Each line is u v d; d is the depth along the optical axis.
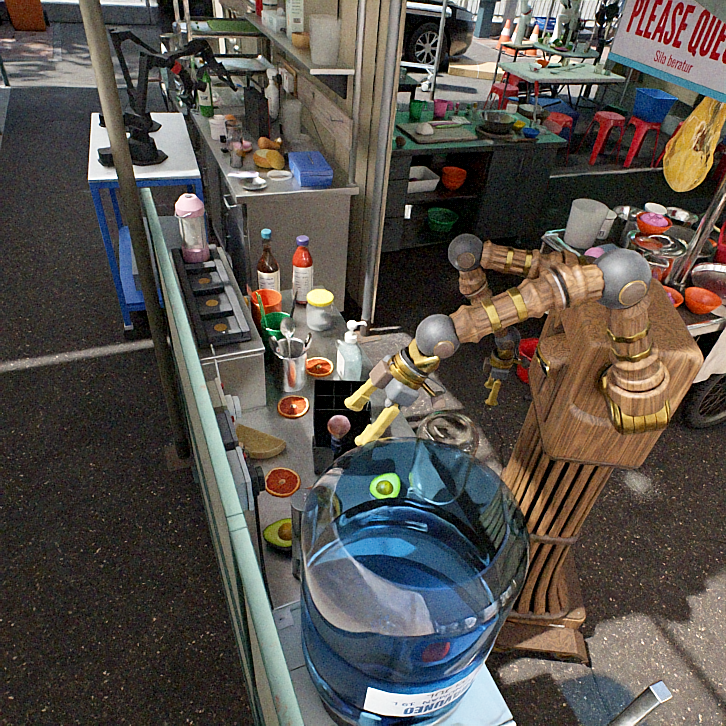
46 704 1.685
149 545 2.108
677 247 2.249
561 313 1.312
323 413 1.410
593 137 6.623
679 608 2.136
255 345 1.407
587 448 1.285
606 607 2.108
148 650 1.829
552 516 1.528
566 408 1.218
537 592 1.771
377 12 2.439
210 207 3.726
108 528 2.144
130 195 1.642
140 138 2.562
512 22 10.817
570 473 1.407
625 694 1.879
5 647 1.792
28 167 4.459
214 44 4.384
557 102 4.469
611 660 1.960
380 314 3.408
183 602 1.959
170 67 2.870
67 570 2.003
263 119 2.929
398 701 0.659
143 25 8.692
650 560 2.285
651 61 1.900
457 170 3.894
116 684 1.745
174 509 2.236
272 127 3.233
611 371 1.048
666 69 1.855
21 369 2.741
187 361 1.037
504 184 3.824
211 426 0.922
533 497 1.509
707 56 1.723
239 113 3.242
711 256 2.670
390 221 3.644
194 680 1.776
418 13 6.912
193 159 2.687
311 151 2.780
